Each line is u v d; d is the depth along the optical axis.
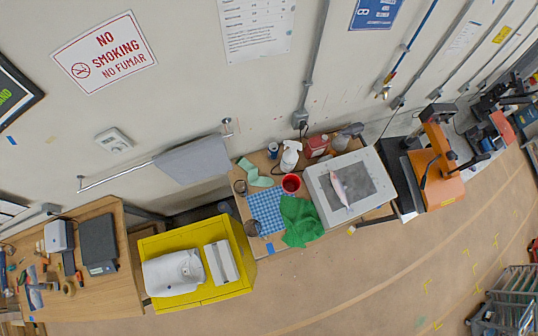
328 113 1.103
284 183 1.160
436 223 1.920
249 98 0.780
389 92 1.077
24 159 0.498
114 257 0.982
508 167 2.152
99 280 0.962
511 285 1.303
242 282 1.002
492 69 1.133
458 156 1.340
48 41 0.266
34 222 0.932
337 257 1.850
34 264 0.948
